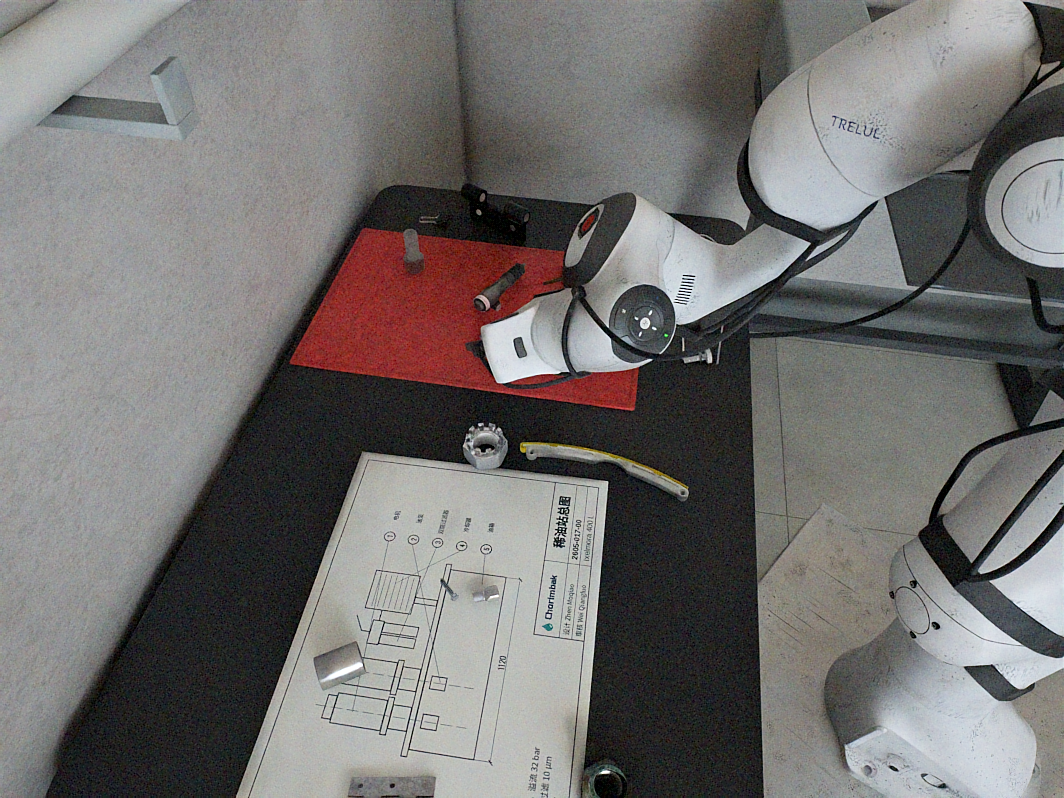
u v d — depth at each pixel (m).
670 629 0.728
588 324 0.658
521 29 1.631
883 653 0.723
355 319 1.022
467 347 0.940
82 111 0.433
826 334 1.753
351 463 0.862
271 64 0.878
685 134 1.746
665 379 0.952
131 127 0.429
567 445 0.869
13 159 0.536
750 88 1.637
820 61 0.487
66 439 0.628
